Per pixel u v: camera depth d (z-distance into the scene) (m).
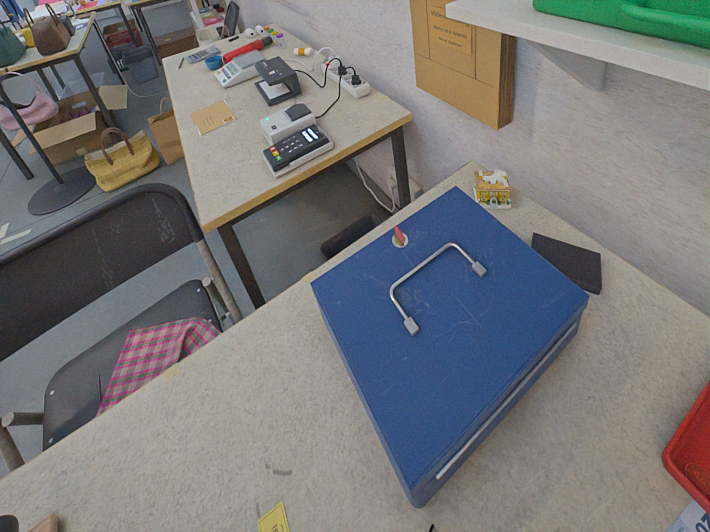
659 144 0.520
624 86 0.536
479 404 0.355
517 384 0.382
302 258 1.400
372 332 0.431
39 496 0.383
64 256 0.734
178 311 0.851
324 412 0.430
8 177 2.152
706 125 0.461
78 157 2.255
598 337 0.461
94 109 2.476
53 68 3.181
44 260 0.715
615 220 0.626
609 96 0.562
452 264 0.497
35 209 1.835
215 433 0.423
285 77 1.128
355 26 1.249
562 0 0.345
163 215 0.826
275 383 0.464
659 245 0.570
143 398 0.465
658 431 0.371
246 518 0.355
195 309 0.849
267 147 0.942
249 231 1.554
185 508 0.366
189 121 1.119
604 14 0.315
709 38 0.256
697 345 0.435
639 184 0.567
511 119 0.762
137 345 0.788
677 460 0.346
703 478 0.331
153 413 0.448
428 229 0.554
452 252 0.513
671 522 0.313
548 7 0.361
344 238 1.139
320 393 0.448
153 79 3.258
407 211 0.694
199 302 0.863
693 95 0.463
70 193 1.911
